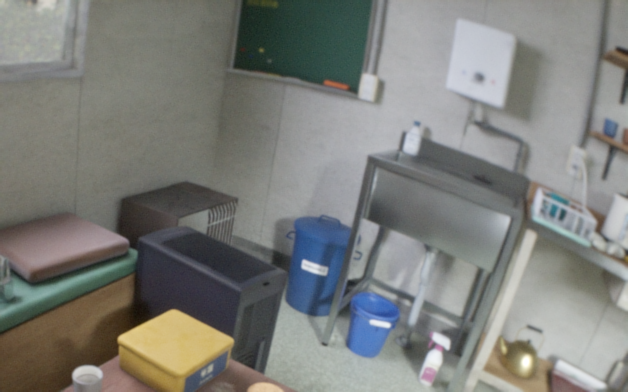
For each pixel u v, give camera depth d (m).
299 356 2.050
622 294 1.221
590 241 1.334
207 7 2.023
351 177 2.227
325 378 1.939
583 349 1.774
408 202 1.671
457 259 2.055
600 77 1.263
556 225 1.324
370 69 1.925
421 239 1.696
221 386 1.247
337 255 2.153
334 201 2.336
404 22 1.716
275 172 2.467
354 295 2.207
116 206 2.206
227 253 1.567
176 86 2.142
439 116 1.831
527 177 1.681
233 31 2.233
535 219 1.341
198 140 2.467
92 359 1.734
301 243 2.208
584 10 1.161
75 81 1.687
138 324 1.776
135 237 2.131
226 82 2.399
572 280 1.713
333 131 2.179
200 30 2.071
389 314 2.101
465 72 1.552
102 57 1.725
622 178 1.382
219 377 1.277
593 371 1.766
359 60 1.923
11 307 1.340
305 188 2.403
